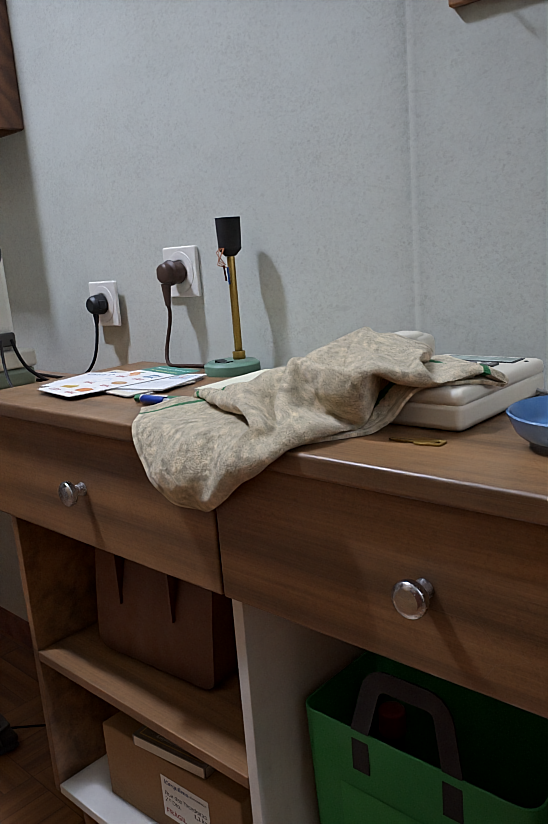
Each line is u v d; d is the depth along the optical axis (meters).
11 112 1.389
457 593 0.560
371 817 0.786
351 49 0.896
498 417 0.697
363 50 0.885
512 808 0.655
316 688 0.887
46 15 1.290
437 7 0.812
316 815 0.913
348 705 0.894
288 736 0.854
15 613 1.933
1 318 1.247
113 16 1.173
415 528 0.573
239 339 1.075
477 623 0.553
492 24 0.776
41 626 1.140
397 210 0.901
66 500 0.882
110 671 1.069
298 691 0.860
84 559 1.188
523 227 0.800
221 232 1.032
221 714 0.949
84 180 1.320
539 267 0.798
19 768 1.441
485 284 0.844
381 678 0.742
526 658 0.531
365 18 0.874
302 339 1.051
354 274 0.965
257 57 0.996
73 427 0.865
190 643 0.999
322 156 0.959
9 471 1.031
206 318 1.179
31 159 1.420
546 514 0.483
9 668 1.805
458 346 0.885
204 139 1.096
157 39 1.117
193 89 1.089
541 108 0.760
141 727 1.090
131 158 1.219
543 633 0.517
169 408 0.814
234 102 1.041
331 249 0.981
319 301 1.014
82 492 0.897
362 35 0.882
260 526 0.696
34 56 1.341
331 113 0.935
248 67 1.010
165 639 1.029
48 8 1.282
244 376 0.993
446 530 0.554
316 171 0.970
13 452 1.010
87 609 1.202
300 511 0.655
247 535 0.712
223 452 0.655
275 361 1.096
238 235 1.038
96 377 1.089
